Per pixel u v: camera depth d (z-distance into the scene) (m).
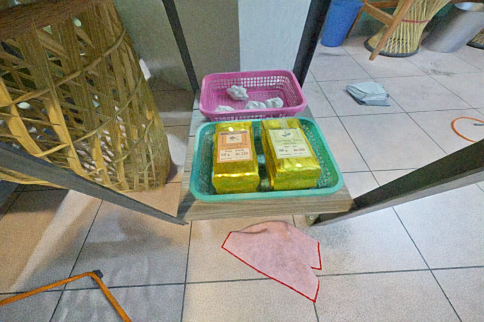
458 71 1.028
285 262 0.477
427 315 0.411
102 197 0.182
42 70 0.189
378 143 0.726
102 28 0.246
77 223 0.572
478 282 0.444
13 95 0.429
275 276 0.465
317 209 0.357
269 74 0.567
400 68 1.072
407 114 0.824
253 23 0.573
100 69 0.250
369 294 0.437
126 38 0.340
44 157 0.259
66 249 0.526
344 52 1.226
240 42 0.572
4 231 0.565
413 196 0.221
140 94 0.367
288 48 0.898
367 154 0.695
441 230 0.519
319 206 0.360
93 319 0.428
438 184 0.180
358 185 0.616
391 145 0.717
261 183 0.395
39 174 0.125
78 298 0.454
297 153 0.324
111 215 0.584
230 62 0.659
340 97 0.921
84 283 0.473
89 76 0.493
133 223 0.565
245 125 0.391
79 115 0.560
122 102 0.309
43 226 0.570
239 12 0.499
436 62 1.099
